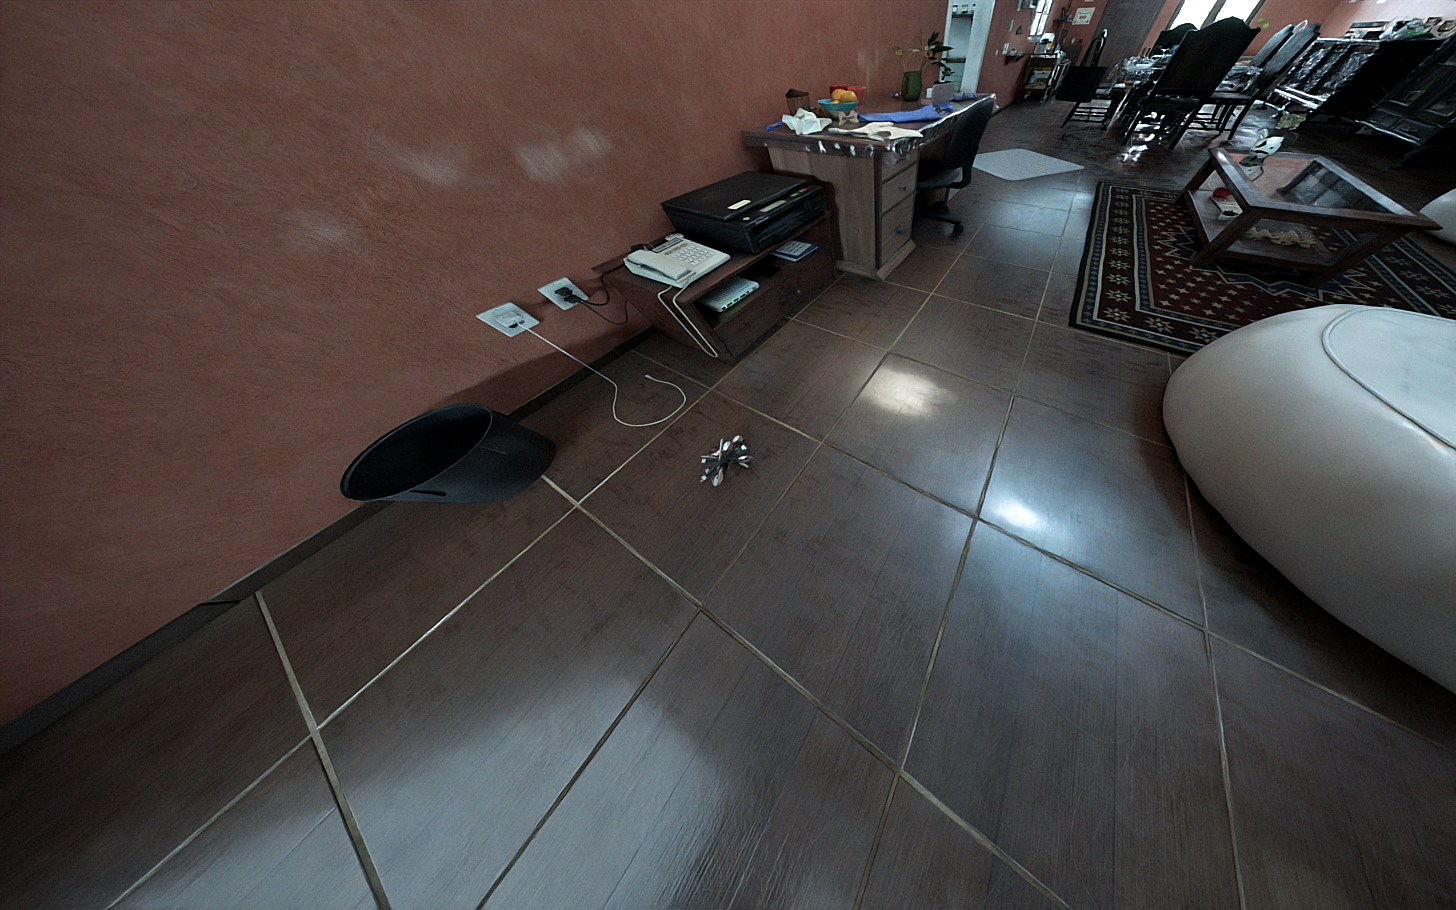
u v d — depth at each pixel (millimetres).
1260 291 1455
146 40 449
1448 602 471
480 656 636
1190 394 847
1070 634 641
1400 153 2974
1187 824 485
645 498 851
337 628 671
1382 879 451
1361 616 567
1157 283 1519
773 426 1002
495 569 742
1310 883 450
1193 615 658
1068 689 587
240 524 670
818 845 479
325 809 511
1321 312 794
